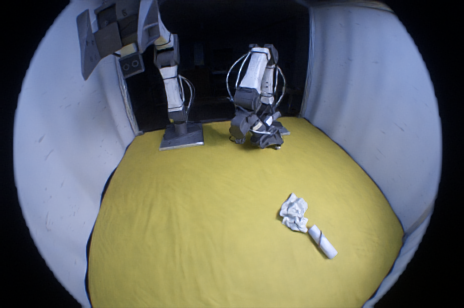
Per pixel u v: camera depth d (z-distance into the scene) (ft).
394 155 0.779
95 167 1.131
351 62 1.207
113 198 1.129
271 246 0.841
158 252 0.769
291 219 0.968
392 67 0.465
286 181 1.395
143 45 0.311
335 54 1.475
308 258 0.687
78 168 0.799
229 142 2.041
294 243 0.829
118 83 1.614
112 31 0.275
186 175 1.500
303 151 1.830
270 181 1.410
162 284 0.541
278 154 1.788
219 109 10.779
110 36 0.290
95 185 1.060
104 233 0.756
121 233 0.824
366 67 0.962
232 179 1.453
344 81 1.528
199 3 4.558
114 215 0.960
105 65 1.164
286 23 7.265
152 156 1.780
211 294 0.530
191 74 12.097
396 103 0.620
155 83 9.280
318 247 0.742
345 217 0.896
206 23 8.784
